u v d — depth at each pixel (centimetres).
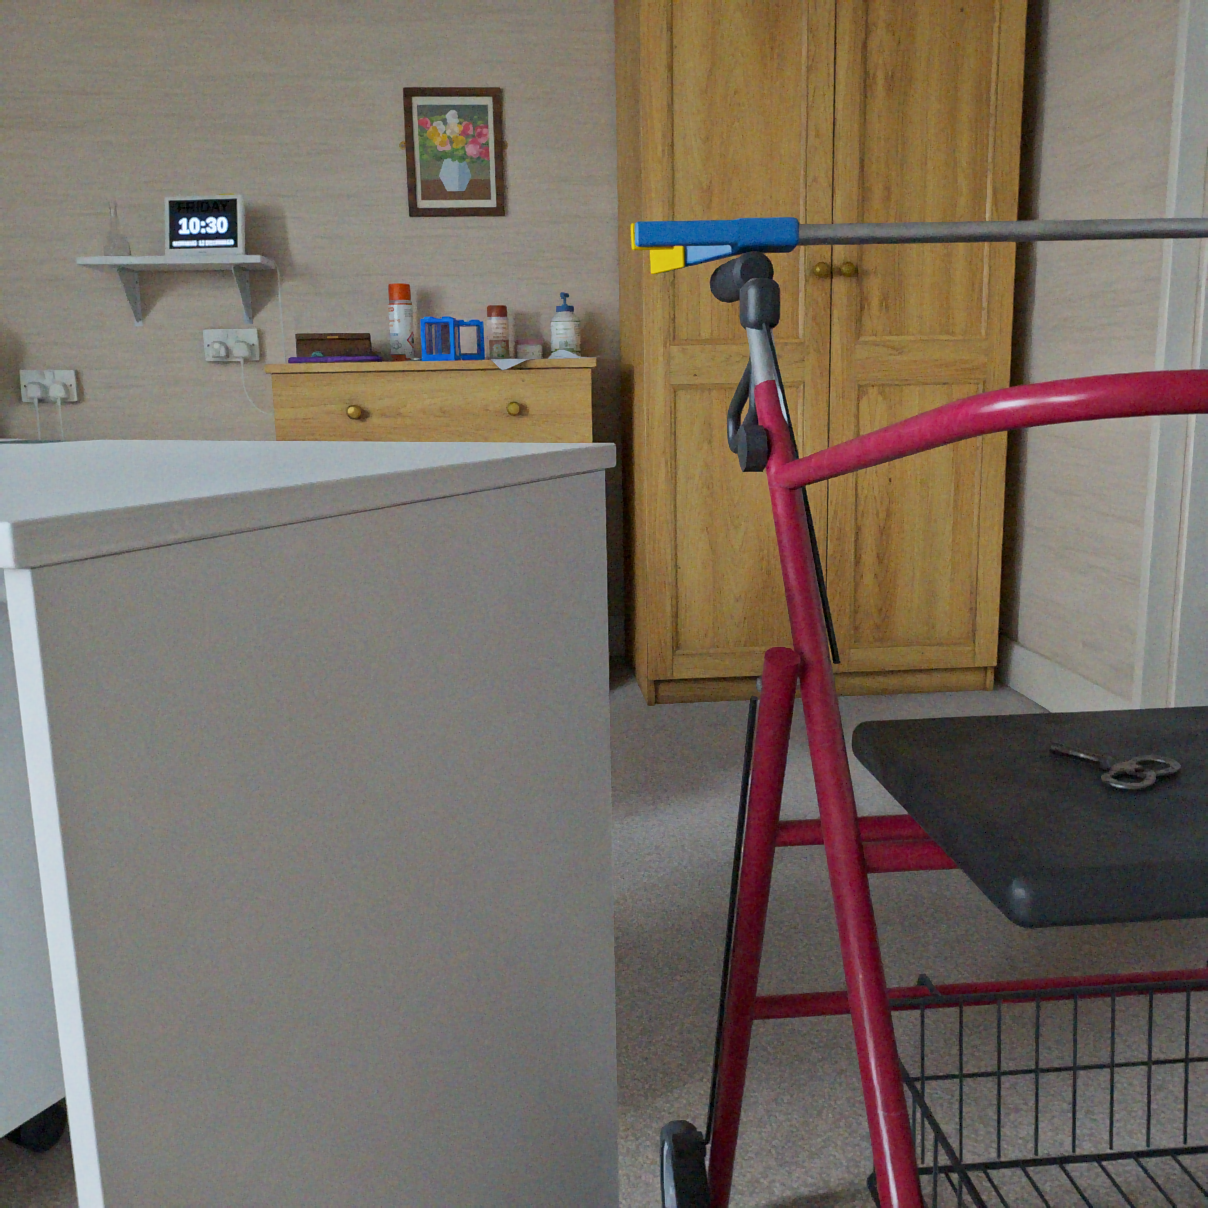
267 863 58.7
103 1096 50.5
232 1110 57.7
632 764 251.8
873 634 296.8
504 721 78.5
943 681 303.3
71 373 321.2
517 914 81.9
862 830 80.8
